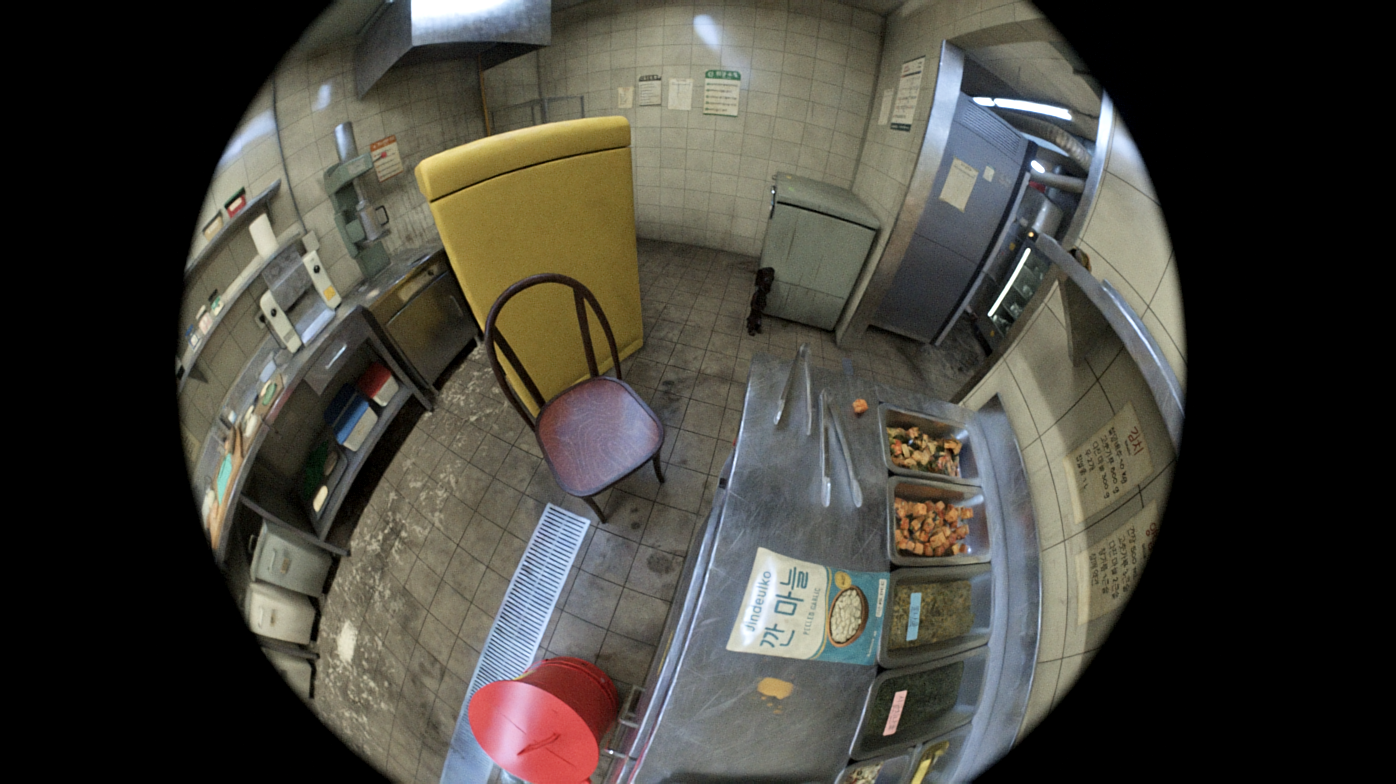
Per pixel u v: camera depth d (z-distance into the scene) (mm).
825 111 1572
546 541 1102
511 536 1019
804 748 137
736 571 345
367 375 1083
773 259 1738
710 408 1547
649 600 908
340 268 911
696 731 178
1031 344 369
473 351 1756
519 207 807
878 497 412
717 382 1669
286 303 458
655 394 1594
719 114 1851
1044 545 190
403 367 1313
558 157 799
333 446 856
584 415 966
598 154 901
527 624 771
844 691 198
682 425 1470
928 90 655
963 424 506
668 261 2620
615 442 903
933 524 391
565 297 1182
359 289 987
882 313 1856
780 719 183
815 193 1578
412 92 802
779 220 1540
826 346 1928
